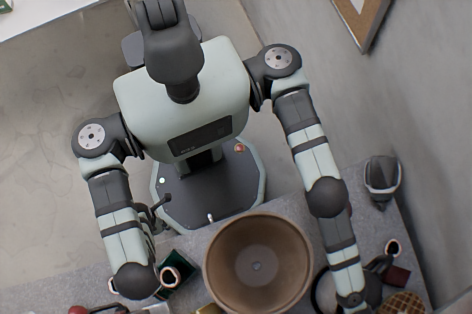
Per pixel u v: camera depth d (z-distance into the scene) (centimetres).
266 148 218.1
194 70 62.6
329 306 93.9
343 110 143.8
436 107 82.8
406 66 91.3
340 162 164.4
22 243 221.2
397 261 106.3
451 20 67.3
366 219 113.1
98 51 256.9
